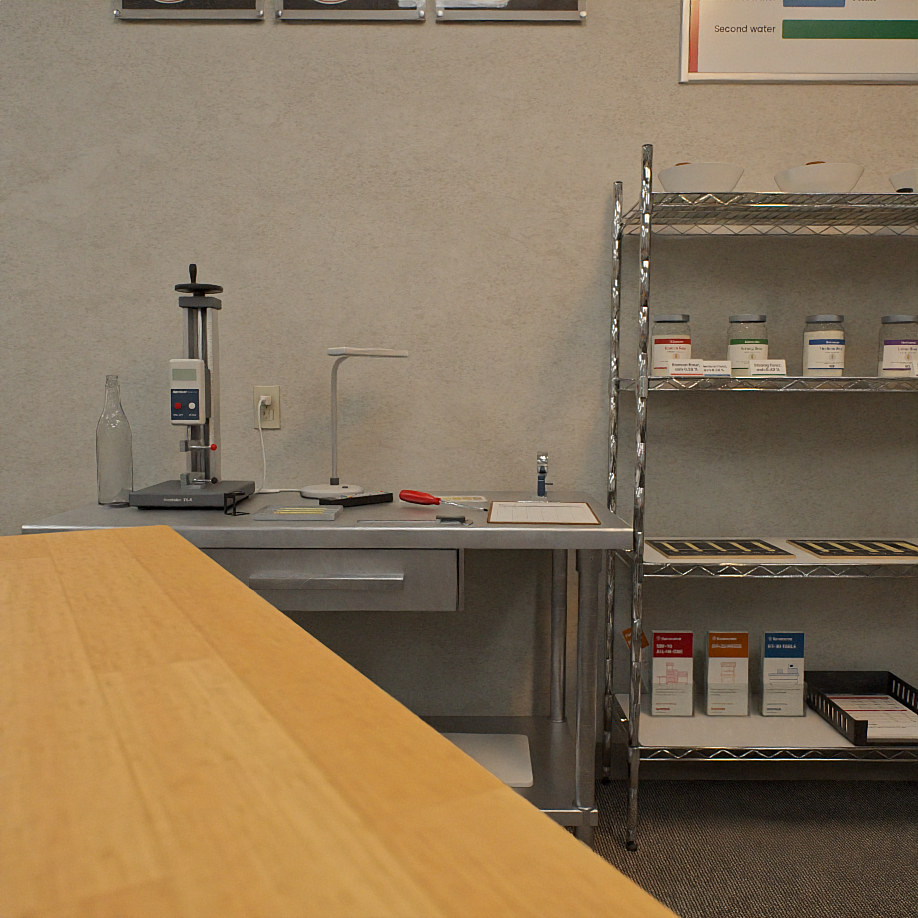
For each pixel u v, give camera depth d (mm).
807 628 2290
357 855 303
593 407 2238
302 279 2210
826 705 2079
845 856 1933
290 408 2239
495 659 2297
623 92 2169
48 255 2204
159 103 2171
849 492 2258
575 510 1850
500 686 2304
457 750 391
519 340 2223
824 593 2281
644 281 1841
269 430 2244
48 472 2254
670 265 2206
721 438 2245
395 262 2206
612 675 2256
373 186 2189
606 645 2247
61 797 345
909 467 2252
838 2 2145
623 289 2212
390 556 1661
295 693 464
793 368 2229
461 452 2249
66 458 2250
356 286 2211
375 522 1694
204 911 270
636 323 2219
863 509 2262
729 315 2217
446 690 2305
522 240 2201
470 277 2209
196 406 1898
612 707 2259
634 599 1904
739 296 2213
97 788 353
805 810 2145
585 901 276
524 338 2223
